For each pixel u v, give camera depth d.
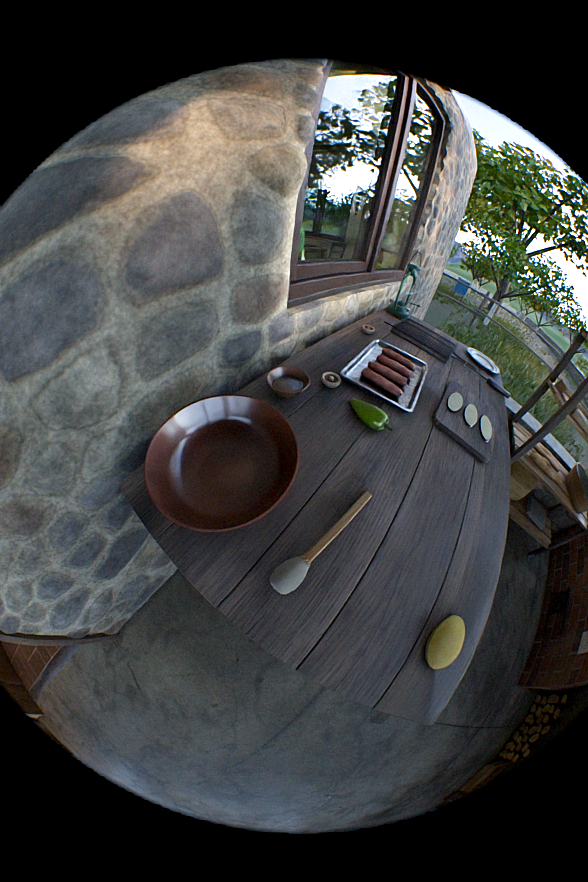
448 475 0.430
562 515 0.969
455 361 0.778
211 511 0.309
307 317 0.643
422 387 0.608
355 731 0.467
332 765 0.314
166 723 0.367
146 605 0.728
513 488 0.973
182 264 0.250
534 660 0.481
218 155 0.138
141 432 0.391
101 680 0.392
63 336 0.165
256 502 0.326
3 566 0.119
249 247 0.323
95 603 0.425
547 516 1.009
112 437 0.327
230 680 0.604
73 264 0.120
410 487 0.403
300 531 0.335
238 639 0.729
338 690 0.195
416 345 0.778
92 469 0.311
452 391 0.597
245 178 0.205
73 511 0.301
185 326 0.339
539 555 1.018
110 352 0.252
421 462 0.442
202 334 0.384
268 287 0.439
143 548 0.571
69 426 0.242
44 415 0.190
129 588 0.569
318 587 0.287
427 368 0.643
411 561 0.319
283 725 0.486
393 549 0.330
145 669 0.534
